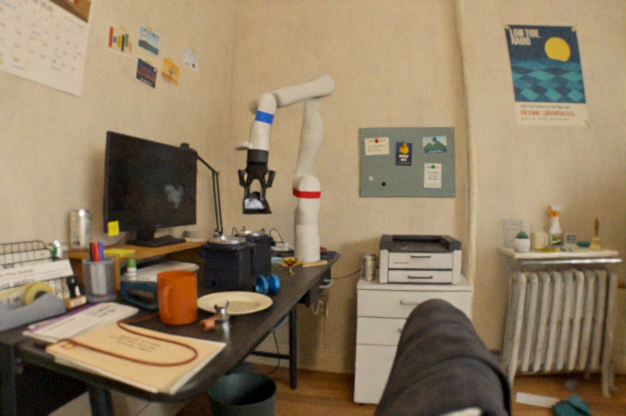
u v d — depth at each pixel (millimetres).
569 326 1473
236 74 2087
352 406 1531
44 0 794
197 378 430
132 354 440
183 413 1399
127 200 1016
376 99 1902
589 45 1622
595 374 1557
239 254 903
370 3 1907
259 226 2046
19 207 771
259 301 784
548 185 1692
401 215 1872
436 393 260
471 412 234
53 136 879
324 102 1966
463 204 1800
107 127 1110
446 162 1809
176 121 1543
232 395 1306
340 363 1917
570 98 1654
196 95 1705
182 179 1310
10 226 744
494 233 1761
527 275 1526
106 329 521
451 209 1814
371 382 1487
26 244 790
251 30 2069
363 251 1916
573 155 1656
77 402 909
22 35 745
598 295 1394
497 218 1758
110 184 943
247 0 2079
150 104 1346
